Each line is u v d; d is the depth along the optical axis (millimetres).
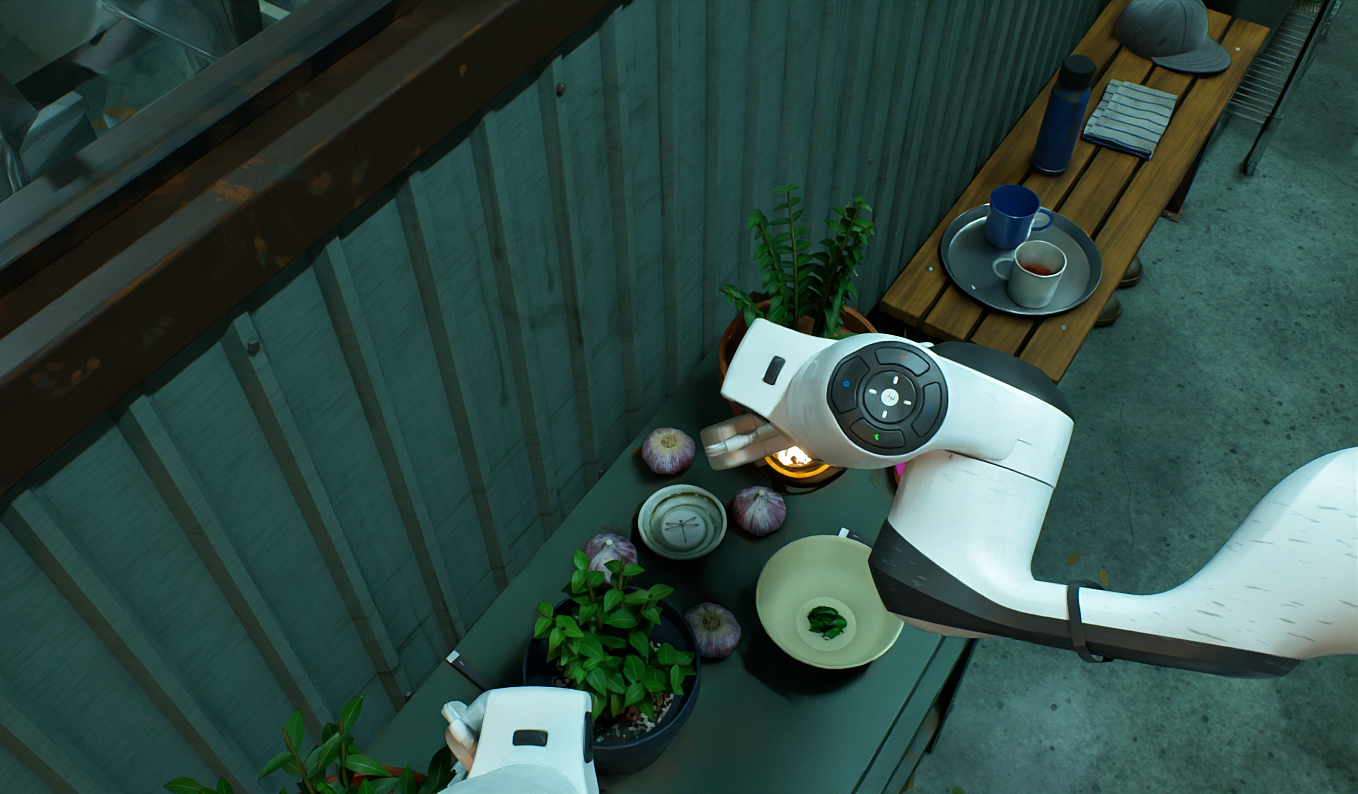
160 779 992
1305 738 2016
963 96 2201
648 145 1235
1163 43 2442
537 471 1339
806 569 1219
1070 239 2132
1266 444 2408
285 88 808
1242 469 2368
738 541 1275
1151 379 2515
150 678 907
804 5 1385
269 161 771
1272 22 2836
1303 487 620
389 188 909
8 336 674
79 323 682
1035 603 702
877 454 702
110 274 706
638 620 1012
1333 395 2489
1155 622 659
